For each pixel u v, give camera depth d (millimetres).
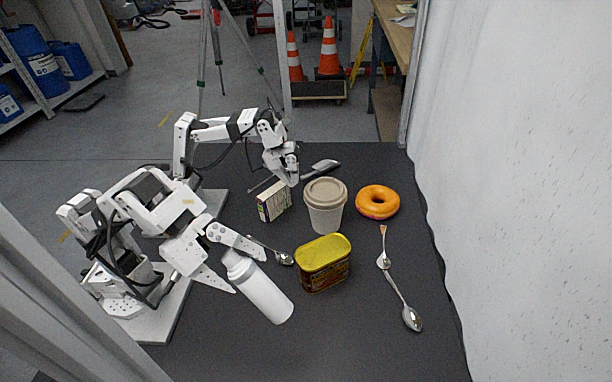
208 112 2870
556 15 304
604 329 248
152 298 567
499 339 391
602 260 244
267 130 562
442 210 630
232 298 592
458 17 549
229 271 382
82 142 2581
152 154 2377
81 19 3353
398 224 710
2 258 87
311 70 3532
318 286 574
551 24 312
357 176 851
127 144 2513
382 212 697
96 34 3444
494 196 411
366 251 658
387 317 547
